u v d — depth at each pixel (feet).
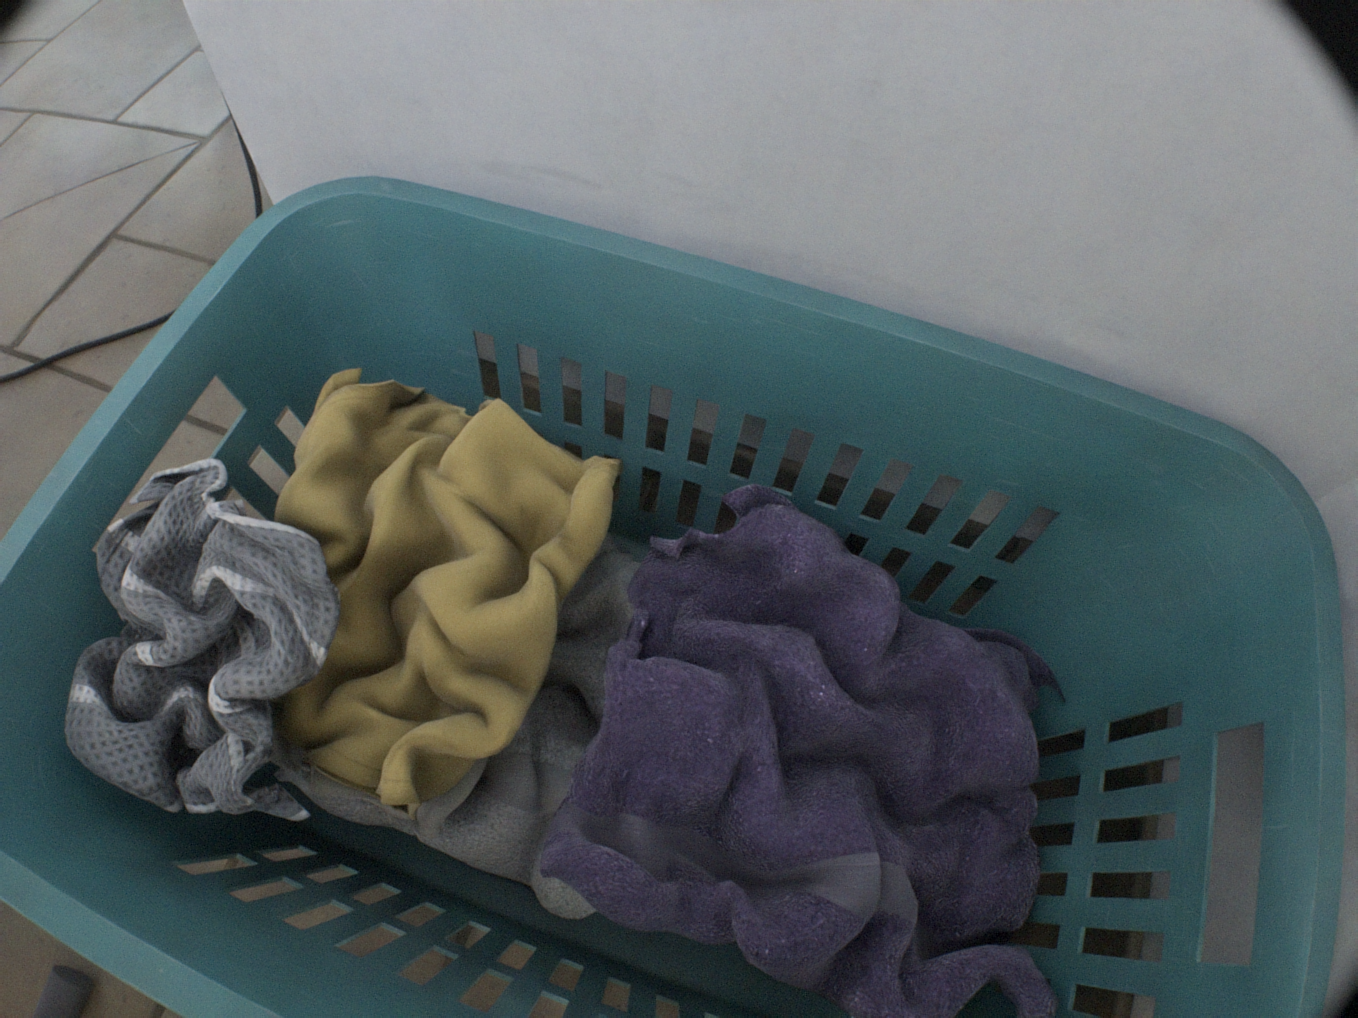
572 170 1.244
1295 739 0.927
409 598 1.201
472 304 1.422
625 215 1.291
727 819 1.222
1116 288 1.053
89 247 2.374
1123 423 1.137
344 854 1.510
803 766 1.356
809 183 1.105
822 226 1.165
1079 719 1.448
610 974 1.372
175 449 2.010
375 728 1.126
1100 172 0.914
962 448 1.300
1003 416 1.213
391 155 1.351
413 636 1.134
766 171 1.114
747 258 1.278
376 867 1.511
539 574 1.123
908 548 1.571
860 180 1.069
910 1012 1.151
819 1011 1.453
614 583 1.594
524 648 1.140
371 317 1.485
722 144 1.100
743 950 1.096
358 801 1.455
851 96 0.961
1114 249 1.001
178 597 1.051
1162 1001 0.959
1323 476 1.173
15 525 0.959
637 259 1.214
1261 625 1.069
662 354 1.362
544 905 1.412
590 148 1.191
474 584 1.134
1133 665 1.347
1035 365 1.147
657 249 1.227
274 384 1.340
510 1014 0.983
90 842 0.942
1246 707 1.040
